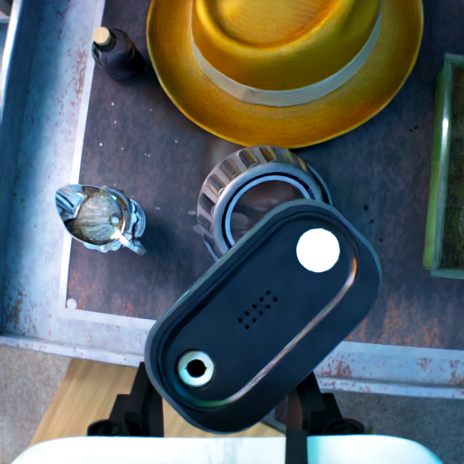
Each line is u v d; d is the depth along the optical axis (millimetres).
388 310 566
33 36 595
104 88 590
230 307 180
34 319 596
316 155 575
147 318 581
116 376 662
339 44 484
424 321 563
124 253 584
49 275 597
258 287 180
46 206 599
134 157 586
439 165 533
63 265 587
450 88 514
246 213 577
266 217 181
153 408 175
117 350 590
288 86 524
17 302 598
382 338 565
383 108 554
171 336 178
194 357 181
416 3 555
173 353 178
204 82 580
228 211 501
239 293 180
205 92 580
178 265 580
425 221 566
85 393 664
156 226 583
